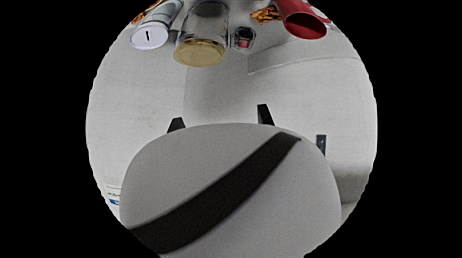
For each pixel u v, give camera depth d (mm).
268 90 417
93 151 402
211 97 642
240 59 509
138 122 682
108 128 528
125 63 572
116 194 499
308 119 322
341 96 245
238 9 210
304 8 99
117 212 436
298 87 342
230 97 545
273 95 404
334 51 216
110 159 524
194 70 801
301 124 337
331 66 256
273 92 404
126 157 614
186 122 834
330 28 160
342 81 237
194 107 763
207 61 218
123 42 496
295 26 176
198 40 160
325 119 285
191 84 814
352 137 221
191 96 800
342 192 218
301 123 337
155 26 133
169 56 794
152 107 744
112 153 542
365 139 183
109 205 384
